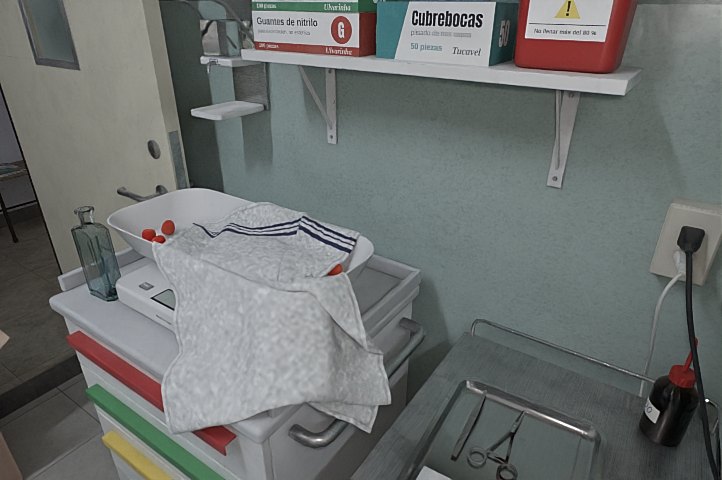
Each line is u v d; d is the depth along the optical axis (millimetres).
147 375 833
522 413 786
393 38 734
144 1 998
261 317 711
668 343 803
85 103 1278
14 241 3142
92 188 1442
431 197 960
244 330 728
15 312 2443
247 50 874
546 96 766
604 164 755
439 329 1080
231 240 957
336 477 930
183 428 706
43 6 1247
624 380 873
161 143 1148
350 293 748
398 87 909
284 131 1120
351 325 732
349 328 730
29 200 3454
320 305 721
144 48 1048
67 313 910
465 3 655
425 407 807
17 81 1458
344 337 777
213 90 1206
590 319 866
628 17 581
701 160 680
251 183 1258
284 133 1122
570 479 684
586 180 780
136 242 916
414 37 714
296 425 727
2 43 1420
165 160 1165
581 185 787
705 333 764
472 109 843
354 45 767
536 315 926
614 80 565
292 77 1046
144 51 1052
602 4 569
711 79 640
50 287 2660
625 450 731
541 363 908
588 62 603
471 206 917
